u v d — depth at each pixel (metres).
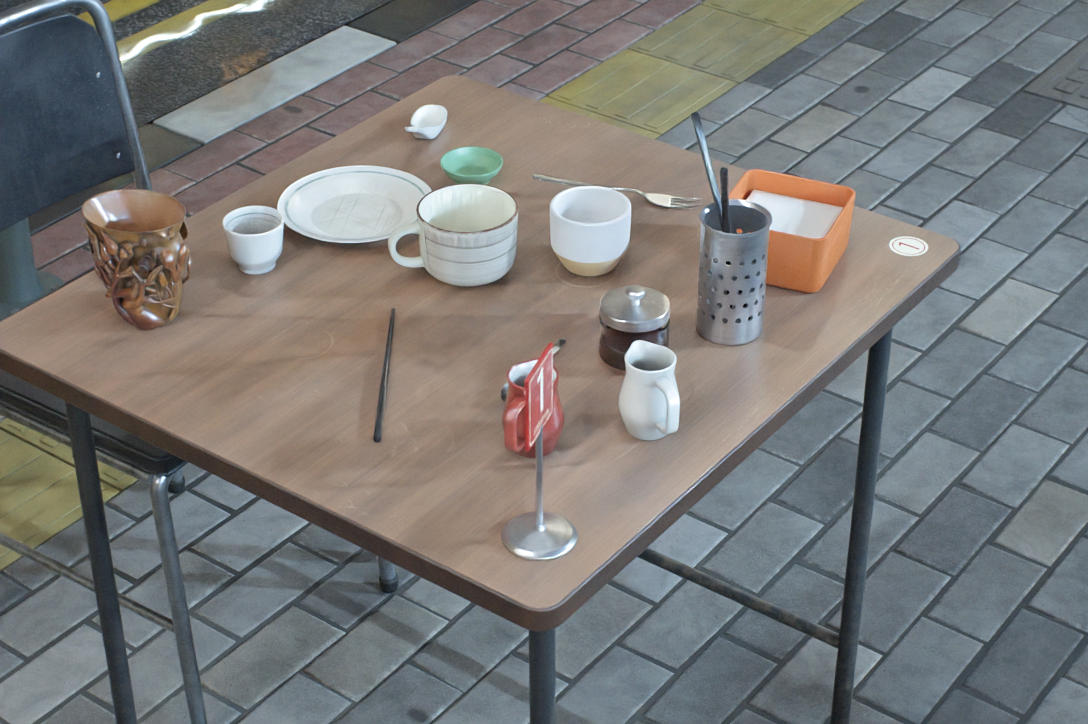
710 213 2.076
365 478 1.908
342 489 1.894
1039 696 2.753
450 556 1.812
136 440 2.436
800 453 3.216
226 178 3.977
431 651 2.824
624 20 4.617
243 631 2.860
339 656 2.814
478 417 1.992
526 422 1.727
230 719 2.712
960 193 3.936
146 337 2.112
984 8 4.671
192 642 2.575
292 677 2.782
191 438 1.962
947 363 3.434
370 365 2.069
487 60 4.438
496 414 1.996
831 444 3.235
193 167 4.017
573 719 2.712
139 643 2.839
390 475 1.912
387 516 1.860
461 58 4.442
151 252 2.076
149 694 2.752
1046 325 3.538
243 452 1.943
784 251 2.164
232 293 2.186
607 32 4.555
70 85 2.682
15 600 2.917
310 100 4.268
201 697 2.617
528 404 1.717
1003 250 3.748
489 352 2.089
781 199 2.256
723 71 4.392
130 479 3.160
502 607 1.773
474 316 2.148
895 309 2.166
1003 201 3.902
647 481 1.905
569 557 1.811
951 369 3.419
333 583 2.948
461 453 1.942
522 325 2.133
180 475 3.110
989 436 3.256
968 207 3.882
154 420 1.987
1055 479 3.164
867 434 2.383
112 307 2.162
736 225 2.096
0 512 3.084
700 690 2.760
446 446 1.951
